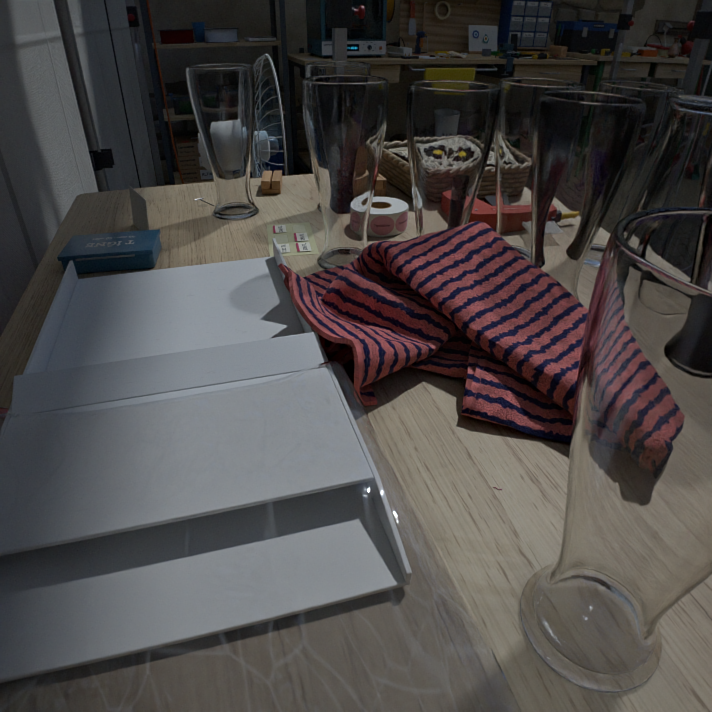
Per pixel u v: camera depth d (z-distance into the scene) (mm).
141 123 2168
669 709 199
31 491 258
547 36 3309
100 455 281
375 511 276
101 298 477
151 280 509
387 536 261
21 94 787
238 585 240
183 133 3331
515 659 218
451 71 2778
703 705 200
